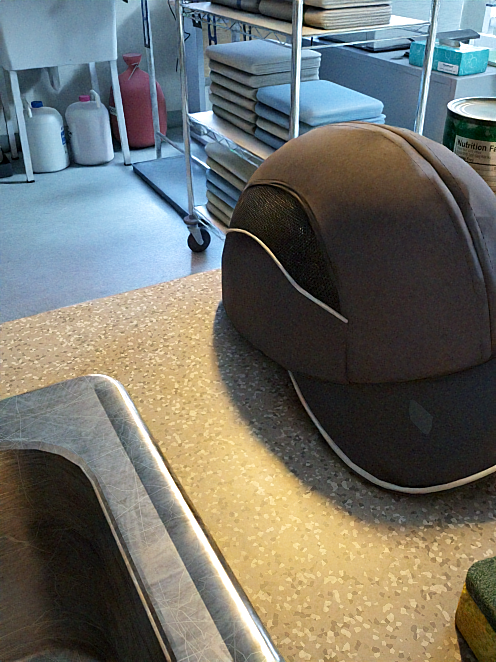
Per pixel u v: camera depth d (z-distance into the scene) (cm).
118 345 42.2
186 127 226.4
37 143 325.6
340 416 33.7
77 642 41.7
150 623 25.9
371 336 32.6
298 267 34.6
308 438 34.6
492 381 33.2
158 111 357.8
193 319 44.8
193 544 28.4
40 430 35.0
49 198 305.2
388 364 32.8
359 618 25.8
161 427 35.4
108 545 31.4
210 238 254.5
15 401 36.8
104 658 40.9
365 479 31.8
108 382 38.2
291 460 33.2
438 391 32.8
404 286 31.8
